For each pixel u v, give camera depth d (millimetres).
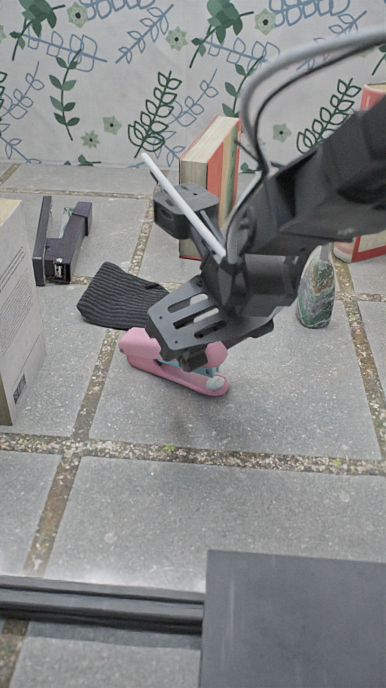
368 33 221
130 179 1066
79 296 736
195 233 479
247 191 363
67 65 1012
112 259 817
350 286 771
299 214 344
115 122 1064
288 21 946
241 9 941
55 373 612
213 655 356
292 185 360
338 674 349
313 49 236
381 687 343
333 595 390
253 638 365
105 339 663
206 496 486
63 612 389
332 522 468
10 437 536
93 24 970
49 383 599
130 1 946
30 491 486
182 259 822
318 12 935
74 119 1067
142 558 438
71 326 682
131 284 719
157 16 956
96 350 646
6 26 982
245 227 393
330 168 293
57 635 390
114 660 378
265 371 622
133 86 1025
